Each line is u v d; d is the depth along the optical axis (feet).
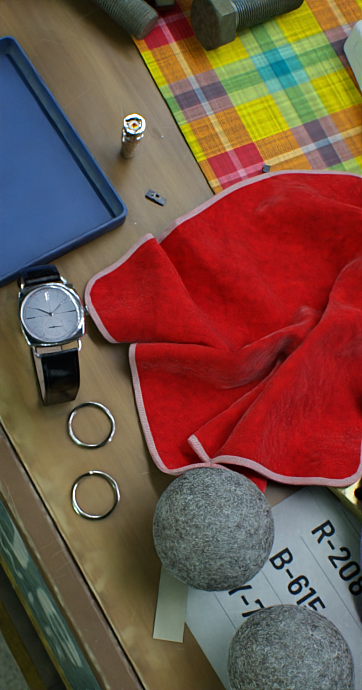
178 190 1.975
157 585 1.715
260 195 1.972
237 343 1.868
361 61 2.068
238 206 1.962
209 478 1.591
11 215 1.900
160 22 2.095
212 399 1.829
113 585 1.706
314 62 2.112
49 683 4.502
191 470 1.654
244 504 1.557
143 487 1.769
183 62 2.070
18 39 2.044
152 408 1.808
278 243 1.947
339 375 1.855
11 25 2.053
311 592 1.744
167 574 1.721
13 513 1.731
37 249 1.884
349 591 1.753
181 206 1.964
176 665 1.676
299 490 1.802
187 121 2.024
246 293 1.875
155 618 1.694
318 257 1.948
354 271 1.869
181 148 2.008
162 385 1.826
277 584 1.741
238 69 2.081
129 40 2.078
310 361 1.790
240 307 1.884
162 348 1.776
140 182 1.970
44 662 4.529
